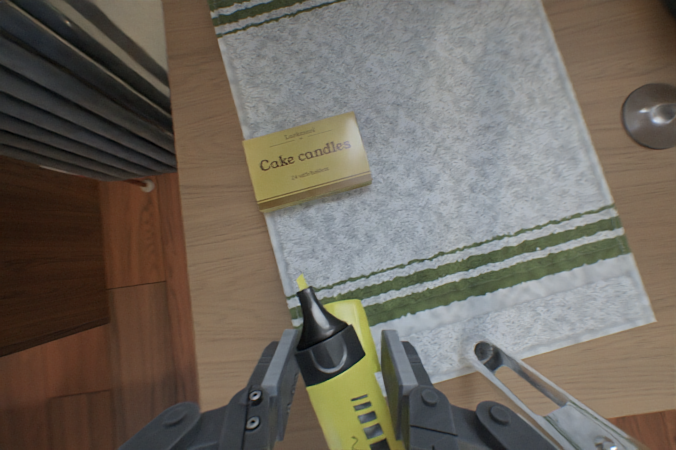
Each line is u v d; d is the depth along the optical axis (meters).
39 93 0.292
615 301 0.201
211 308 0.213
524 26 0.217
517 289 0.203
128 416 0.719
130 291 0.741
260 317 0.211
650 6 0.219
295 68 0.220
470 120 0.213
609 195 0.206
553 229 0.206
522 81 0.214
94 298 0.703
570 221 0.206
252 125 0.218
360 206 0.211
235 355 0.210
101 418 0.720
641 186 0.209
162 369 0.724
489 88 0.214
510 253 0.205
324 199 0.212
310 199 0.206
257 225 0.216
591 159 0.208
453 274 0.205
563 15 0.220
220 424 0.073
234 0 0.225
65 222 0.657
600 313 0.201
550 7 0.221
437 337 0.203
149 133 0.397
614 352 0.202
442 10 0.220
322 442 0.204
